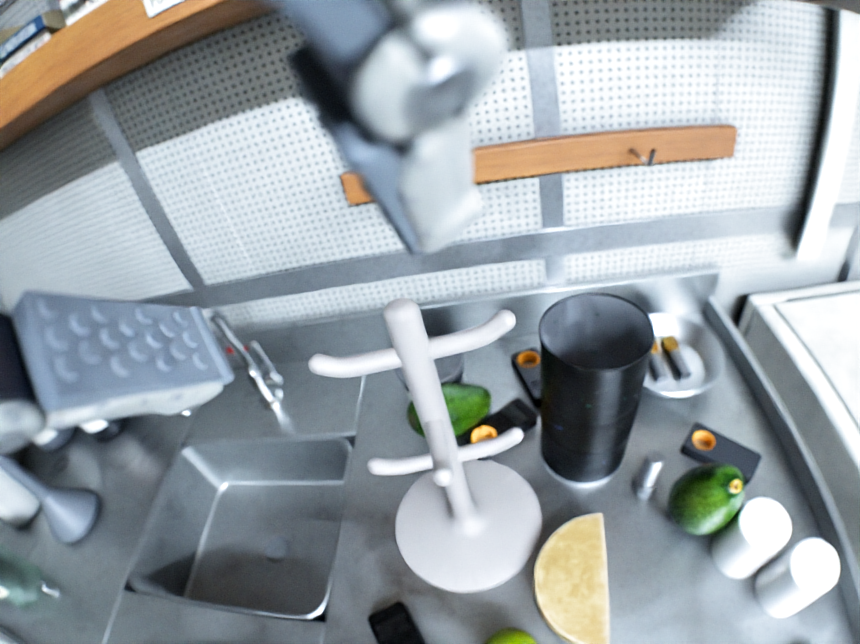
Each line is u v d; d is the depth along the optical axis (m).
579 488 0.448
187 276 0.618
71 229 0.562
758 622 0.286
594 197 0.508
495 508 0.439
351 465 0.538
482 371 0.613
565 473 0.445
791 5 0.305
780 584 0.271
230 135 0.471
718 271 0.548
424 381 0.275
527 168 0.466
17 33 0.246
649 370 0.534
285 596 0.530
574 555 0.369
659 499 0.413
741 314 0.617
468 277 0.603
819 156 0.416
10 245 0.581
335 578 0.426
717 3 0.329
